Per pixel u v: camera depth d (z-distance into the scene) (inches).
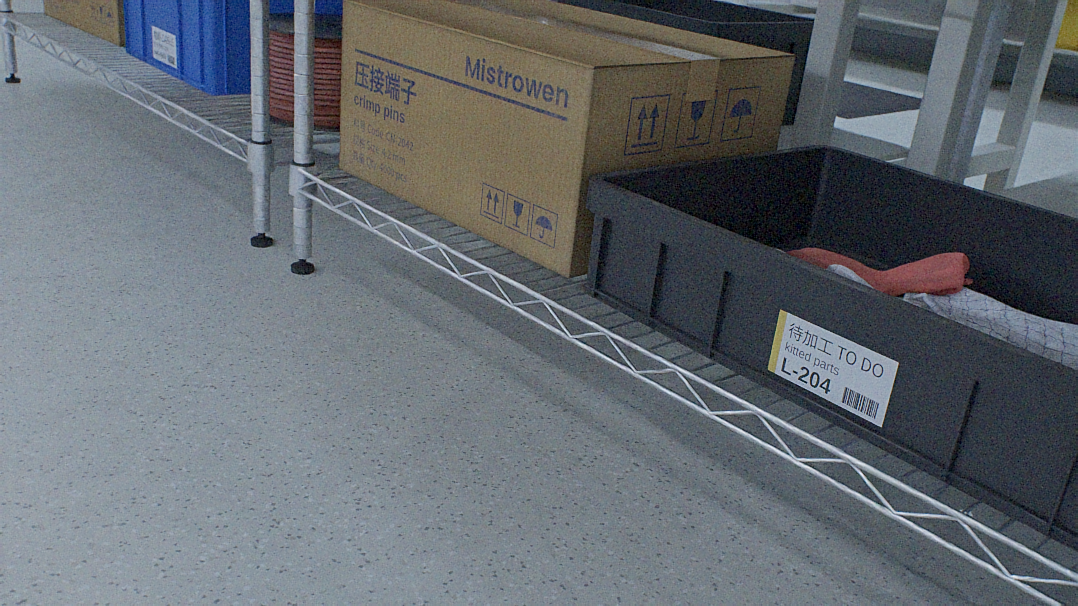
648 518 36.14
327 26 60.40
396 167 48.26
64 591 29.66
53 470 35.21
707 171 41.91
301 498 35.15
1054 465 26.27
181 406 40.09
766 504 37.76
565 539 34.48
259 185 55.78
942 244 43.44
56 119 78.02
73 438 37.20
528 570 32.73
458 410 42.03
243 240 57.85
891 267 45.51
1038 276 40.51
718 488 38.46
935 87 46.95
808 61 51.69
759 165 44.07
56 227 56.80
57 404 39.29
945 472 28.45
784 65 45.90
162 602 29.65
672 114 41.66
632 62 39.28
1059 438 26.04
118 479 35.10
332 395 42.14
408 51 45.75
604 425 42.10
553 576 32.58
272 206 63.95
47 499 33.65
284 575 31.30
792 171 45.84
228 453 37.31
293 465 37.00
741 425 43.30
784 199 46.24
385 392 42.84
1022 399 26.21
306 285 52.69
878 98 123.64
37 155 68.94
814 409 31.91
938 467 28.62
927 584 34.18
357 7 48.04
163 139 75.82
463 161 44.40
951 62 46.17
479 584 31.84
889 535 36.68
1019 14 148.01
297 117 50.85
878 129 107.43
